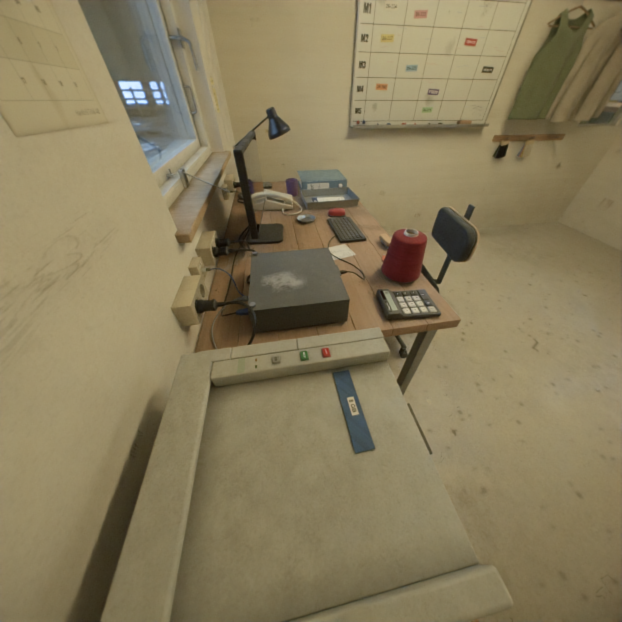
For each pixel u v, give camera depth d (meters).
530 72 1.862
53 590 0.241
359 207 1.424
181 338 0.586
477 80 1.914
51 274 0.279
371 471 0.320
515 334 1.654
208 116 1.303
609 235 2.614
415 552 0.264
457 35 1.715
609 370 1.446
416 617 0.213
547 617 0.766
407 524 0.281
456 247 1.099
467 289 2.023
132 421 0.383
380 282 0.874
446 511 0.290
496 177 2.522
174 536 0.251
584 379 1.400
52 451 0.257
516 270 2.242
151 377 0.446
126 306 0.401
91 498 0.295
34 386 0.247
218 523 0.281
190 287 0.606
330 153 2.091
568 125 2.295
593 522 0.936
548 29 1.794
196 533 0.274
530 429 1.191
